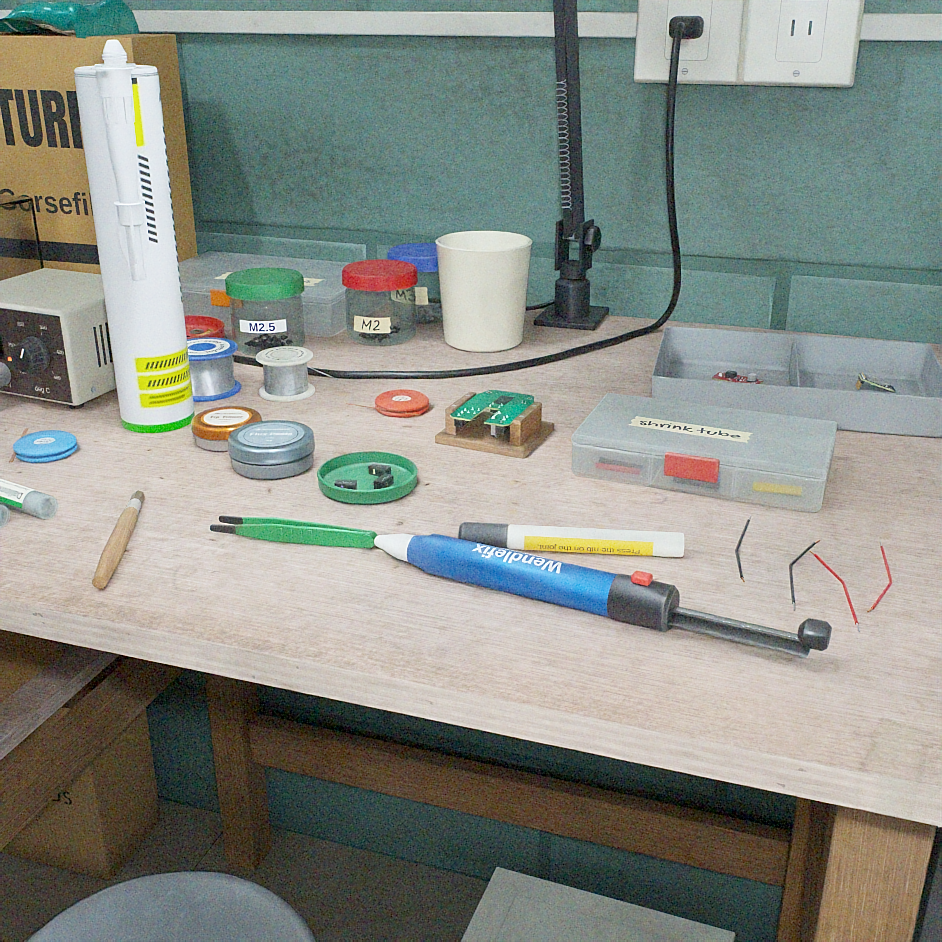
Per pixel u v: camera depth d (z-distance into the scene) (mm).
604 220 1003
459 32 972
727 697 463
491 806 1235
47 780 972
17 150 1036
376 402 776
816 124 915
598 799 1185
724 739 437
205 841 1436
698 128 947
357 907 1331
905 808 418
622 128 967
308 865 1395
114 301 708
